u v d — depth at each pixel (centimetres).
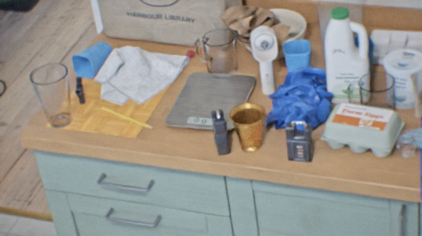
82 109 242.7
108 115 239.4
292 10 262.7
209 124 228.8
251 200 229.1
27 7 472.0
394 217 217.3
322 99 231.4
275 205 228.6
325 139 217.0
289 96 228.4
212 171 222.4
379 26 256.6
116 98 244.4
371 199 216.5
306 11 261.4
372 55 233.4
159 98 242.6
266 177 217.9
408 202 213.4
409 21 252.7
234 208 232.6
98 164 239.4
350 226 224.5
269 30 228.6
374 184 208.6
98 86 250.0
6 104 413.1
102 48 254.9
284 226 231.7
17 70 433.4
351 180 210.3
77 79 243.4
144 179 237.1
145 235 250.4
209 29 252.5
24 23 466.1
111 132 233.7
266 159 219.1
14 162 380.4
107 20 263.8
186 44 258.8
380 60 242.4
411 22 252.7
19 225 350.5
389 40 247.4
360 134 212.8
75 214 254.7
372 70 241.8
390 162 213.3
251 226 234.2
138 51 252.1
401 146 215.9
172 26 257.6
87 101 245.3
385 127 211.9
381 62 242.7
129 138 231.3
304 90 230.6
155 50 260.9
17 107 410.3
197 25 253.8
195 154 223.5
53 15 468.9
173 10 254.4
